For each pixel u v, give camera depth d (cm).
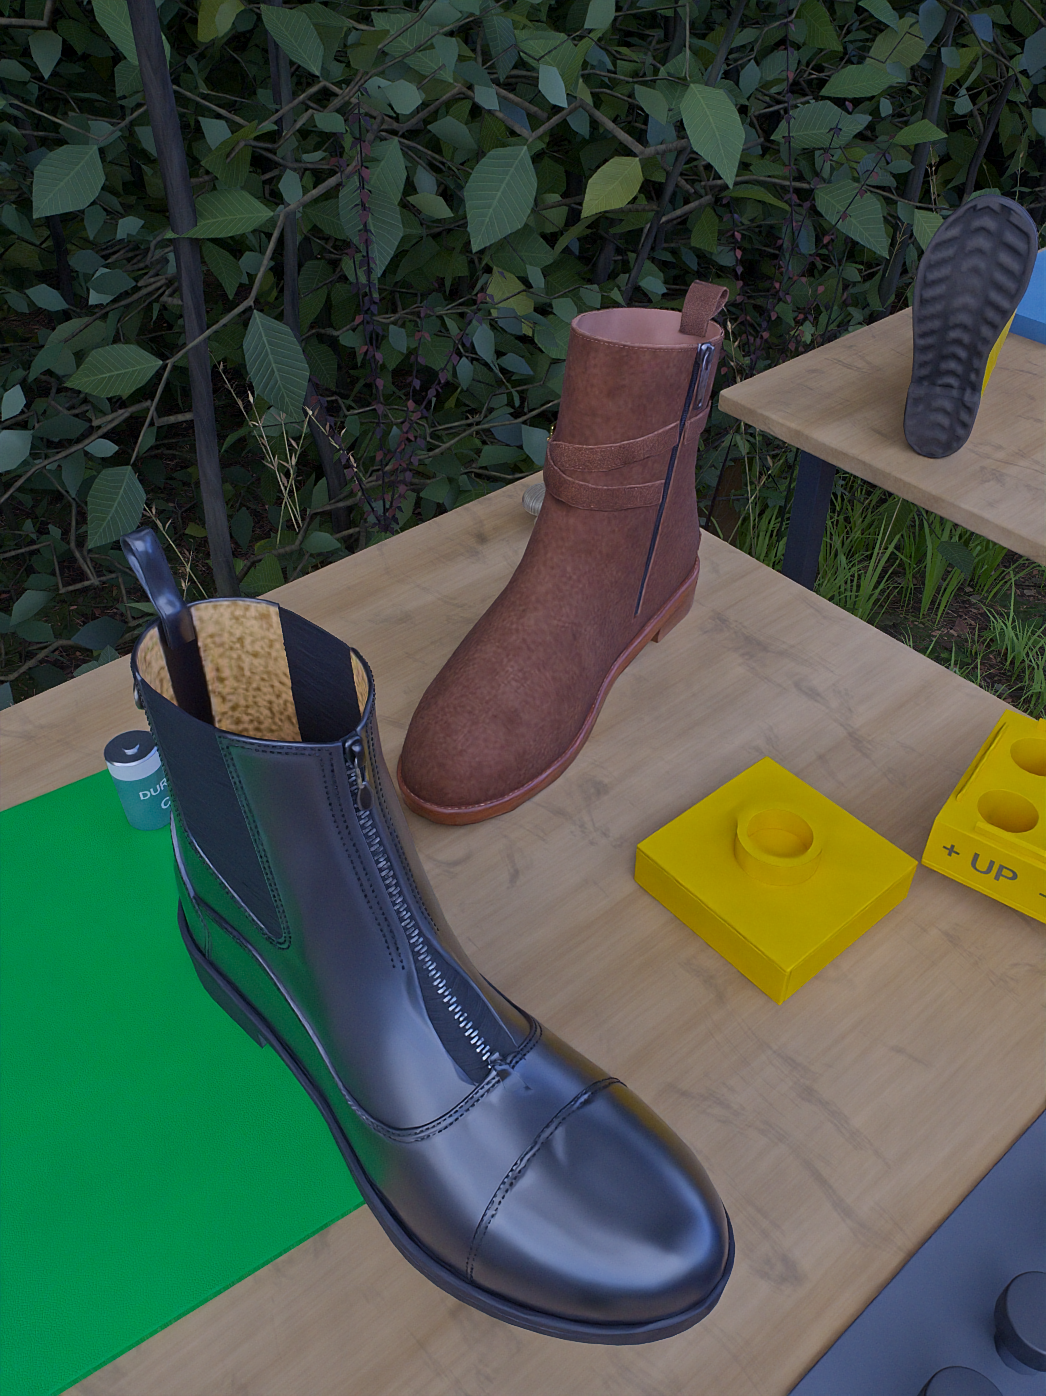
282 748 35.0
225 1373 39.2
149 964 51.5
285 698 43.6
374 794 37.8
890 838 57.1
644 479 59.1
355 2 204.8
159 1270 41.4
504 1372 39.1
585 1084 40.7
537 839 57.4
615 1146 38.9
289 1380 39.0
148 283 111.3
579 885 55.1
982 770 53.7
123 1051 48.2
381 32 92.0
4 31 210.7
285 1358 39.5
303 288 163.4
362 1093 40.2
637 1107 40.9
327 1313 40.6
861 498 205.1
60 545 132.1
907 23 152.6
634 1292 36.5
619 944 52.5
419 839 57.5
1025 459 85.2
